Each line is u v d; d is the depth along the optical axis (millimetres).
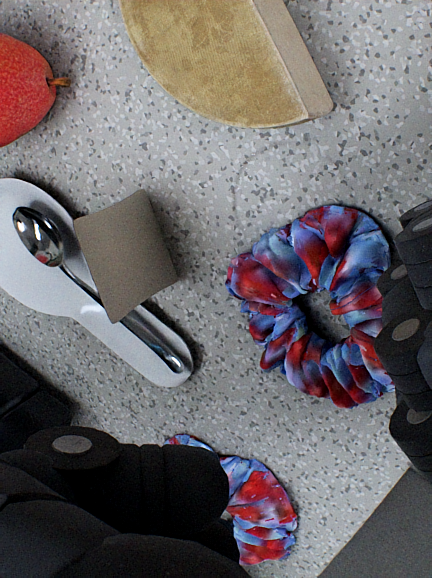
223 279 383
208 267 385
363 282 327
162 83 324
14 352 497
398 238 179
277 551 429
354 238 329
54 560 65
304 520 420
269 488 414
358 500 394
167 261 391
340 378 348
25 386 465
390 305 213
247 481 419
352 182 326
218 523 162
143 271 370
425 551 1173
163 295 408
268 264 343
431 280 173
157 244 385
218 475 143
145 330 408
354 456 383
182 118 358
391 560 1135
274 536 423
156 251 383
